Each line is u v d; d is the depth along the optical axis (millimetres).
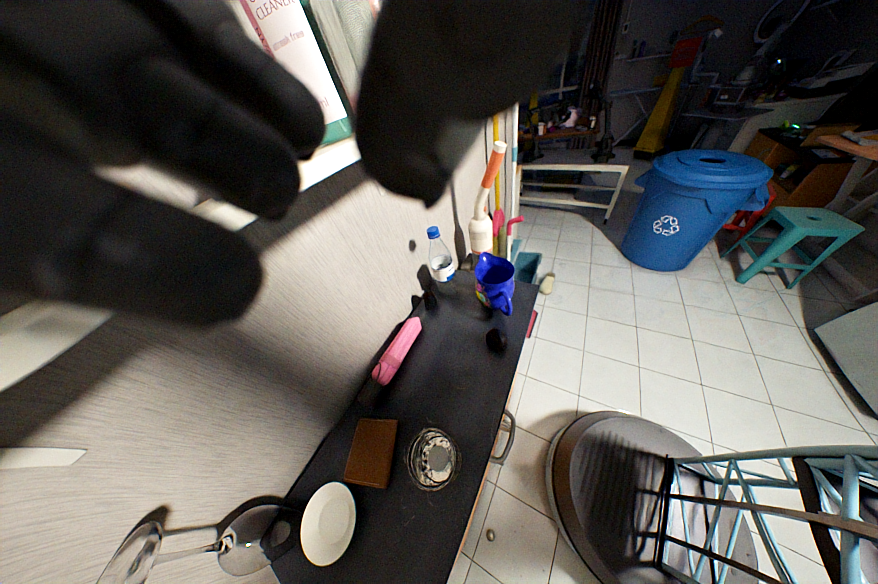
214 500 266
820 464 291
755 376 909
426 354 499
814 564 544
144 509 200
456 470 297
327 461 387
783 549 573
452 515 297
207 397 243
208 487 257
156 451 206
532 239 2090
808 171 1398
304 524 309
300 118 54
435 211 618
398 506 318
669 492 572
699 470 580
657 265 1442
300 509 341
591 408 1034
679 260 1349
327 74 195
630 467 652
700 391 945
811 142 1218
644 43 2315
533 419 1069
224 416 264
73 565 162
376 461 355
